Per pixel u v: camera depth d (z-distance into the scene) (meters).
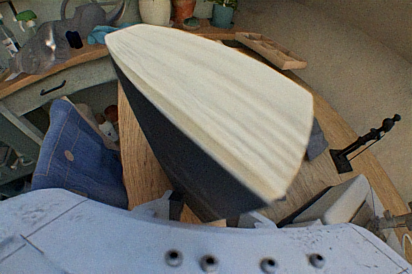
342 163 0.238
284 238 0.051
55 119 0.157
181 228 0.054
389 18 0.117
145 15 0.381
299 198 0.195
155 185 0.188
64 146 0.167
